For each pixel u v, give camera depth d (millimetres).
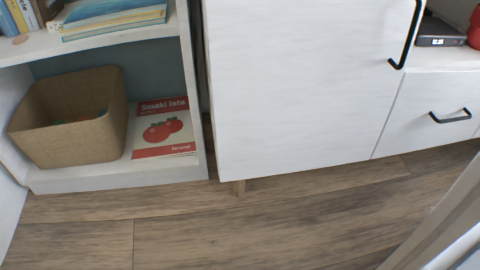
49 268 582
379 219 696
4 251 594
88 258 613
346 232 675
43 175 682
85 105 830
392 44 441
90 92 807
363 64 462
